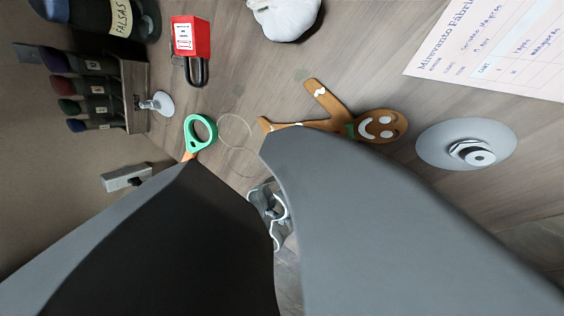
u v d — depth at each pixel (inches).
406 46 4.91
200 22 7.28
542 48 3.85
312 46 6.04
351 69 5.76
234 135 9.59
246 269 2.59
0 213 14.84
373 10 4.94
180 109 11.00
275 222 8.36
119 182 19.88
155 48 9.89
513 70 4.16
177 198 2.00
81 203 20.22
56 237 21.48
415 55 4.87
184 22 7.29
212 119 9.90
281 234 8.93
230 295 2.09
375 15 4.96
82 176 17.67
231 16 7.01
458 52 4.47
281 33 5.20
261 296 2.60
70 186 17.57
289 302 77.31
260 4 4.59
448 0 4.23
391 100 5.57
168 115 11.70
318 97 6.36
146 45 10.16
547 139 4.35
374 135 5.94
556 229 26.92
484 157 4.05
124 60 9.63
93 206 21.94
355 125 6.11
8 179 13.40
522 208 5.08
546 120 4.24
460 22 4.26
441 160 5.31
